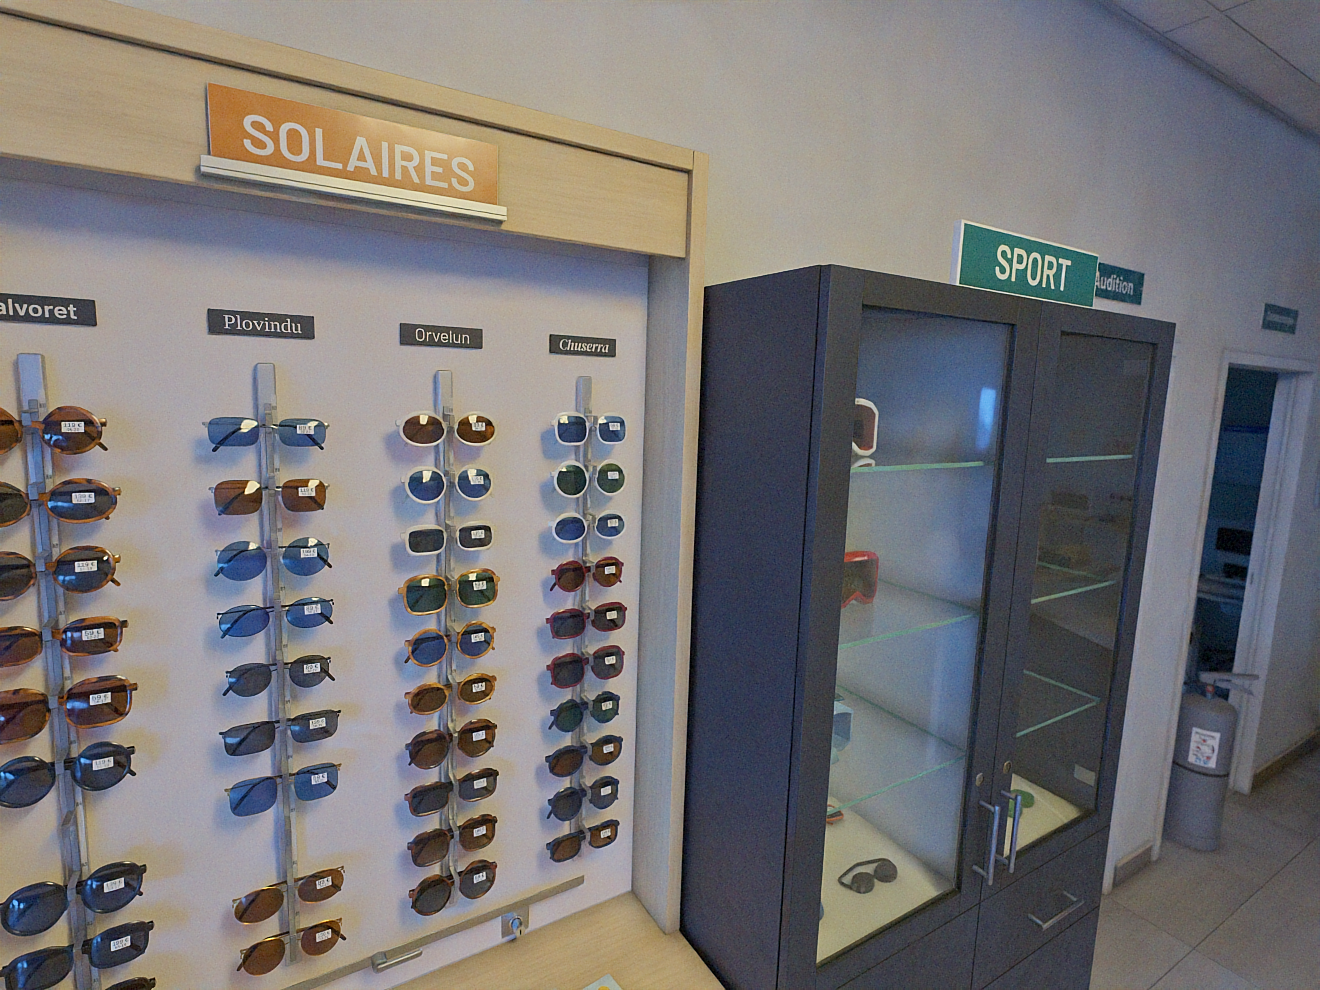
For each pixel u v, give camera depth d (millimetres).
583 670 1164
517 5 1039
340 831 1031
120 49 698
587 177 977
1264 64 2112
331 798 1017
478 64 1021
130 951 867
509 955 1179
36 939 853
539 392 1104
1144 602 2401
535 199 942
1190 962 2259
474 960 1167
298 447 933
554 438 1128
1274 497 3098
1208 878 2664
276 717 948
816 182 1390
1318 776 3433
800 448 929
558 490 1095
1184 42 1999
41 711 791
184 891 932
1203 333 2391
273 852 985
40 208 767
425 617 1055
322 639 982
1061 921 1457
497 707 1138
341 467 965
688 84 1209
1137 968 2228
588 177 978
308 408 933
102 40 690
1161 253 2163
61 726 821
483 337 1045
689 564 1149
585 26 1098
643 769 1276
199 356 862
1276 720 3362
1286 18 1860
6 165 749
